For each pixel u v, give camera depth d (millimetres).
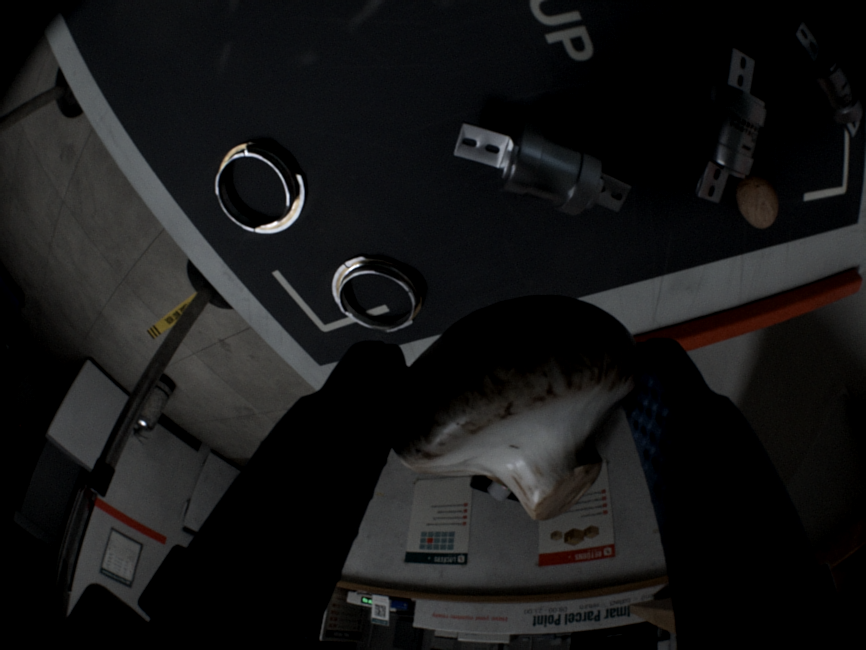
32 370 2890
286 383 1757
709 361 705
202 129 121
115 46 76
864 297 140
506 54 96
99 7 52
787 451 331
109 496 1742
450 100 112
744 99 62
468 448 51
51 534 1520
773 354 378
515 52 94
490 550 1250
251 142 127
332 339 217
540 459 51
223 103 112
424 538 1410
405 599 1226
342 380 61
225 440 2590
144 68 91
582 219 141
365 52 99
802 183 91
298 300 195
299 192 144
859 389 157
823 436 187
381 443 62
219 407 2128
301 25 90
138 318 1536
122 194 965
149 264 1236
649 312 174
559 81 100
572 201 107
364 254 169
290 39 94
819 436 191
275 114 118
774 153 89
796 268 128
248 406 2030
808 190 92
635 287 164
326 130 124
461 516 1415
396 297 187
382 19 89
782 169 92
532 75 100
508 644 2386
